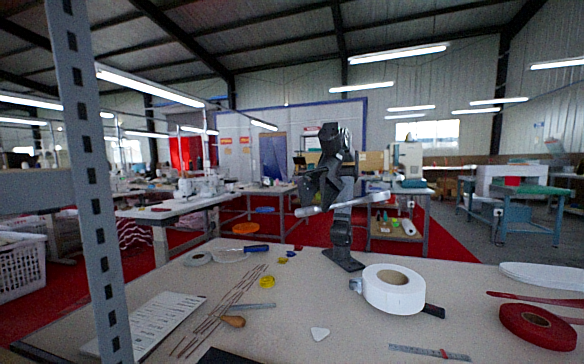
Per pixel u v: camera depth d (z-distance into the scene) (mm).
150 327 510
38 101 2593
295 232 3577
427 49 2848
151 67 10151
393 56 2977
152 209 1864
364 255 885
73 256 2825
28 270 2055
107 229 286
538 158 5640
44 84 11957
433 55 8053
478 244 2934
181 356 442
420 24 7270
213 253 936
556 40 5339
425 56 8131
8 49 9126
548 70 5560
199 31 7822
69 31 246
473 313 545
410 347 450
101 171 278
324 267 794
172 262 860
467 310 556
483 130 7888
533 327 465
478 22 7131
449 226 3718
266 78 10069
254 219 4426
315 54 9005
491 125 7800
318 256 885
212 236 2917
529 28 6254
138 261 2641
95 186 272
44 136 15483
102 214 280
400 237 2643
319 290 655
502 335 477
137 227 2825
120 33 7999
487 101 5610
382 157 5003
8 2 6762
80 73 256
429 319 528
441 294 624
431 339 470
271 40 8206
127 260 2675
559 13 5147
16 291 1953
